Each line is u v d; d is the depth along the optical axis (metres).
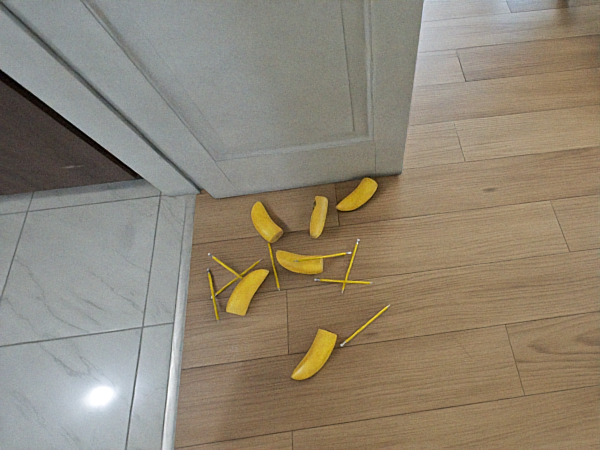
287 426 0.890
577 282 1.032
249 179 1.070
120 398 0.921
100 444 0.879
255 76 0.709
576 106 1.304
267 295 1.027
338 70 0.726
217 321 0.979
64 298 1.032
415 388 0.922
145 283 1.047
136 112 0.747
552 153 1.219
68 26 0.556
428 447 0.868
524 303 1.009
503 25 1.489
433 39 1.459
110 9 0.551
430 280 1.040
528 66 1.390
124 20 0.569
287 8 0.585
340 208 1.109
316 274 1.051
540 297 1.015
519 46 1.436
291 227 1.116
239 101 0.766
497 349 0.959
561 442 0.868
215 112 0.787
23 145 0.897
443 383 0.926
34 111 0.798
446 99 1.325
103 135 0.847
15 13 0.571
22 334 0.991
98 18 0.554
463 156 1.220
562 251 1.072
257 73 0.702
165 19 0.572
